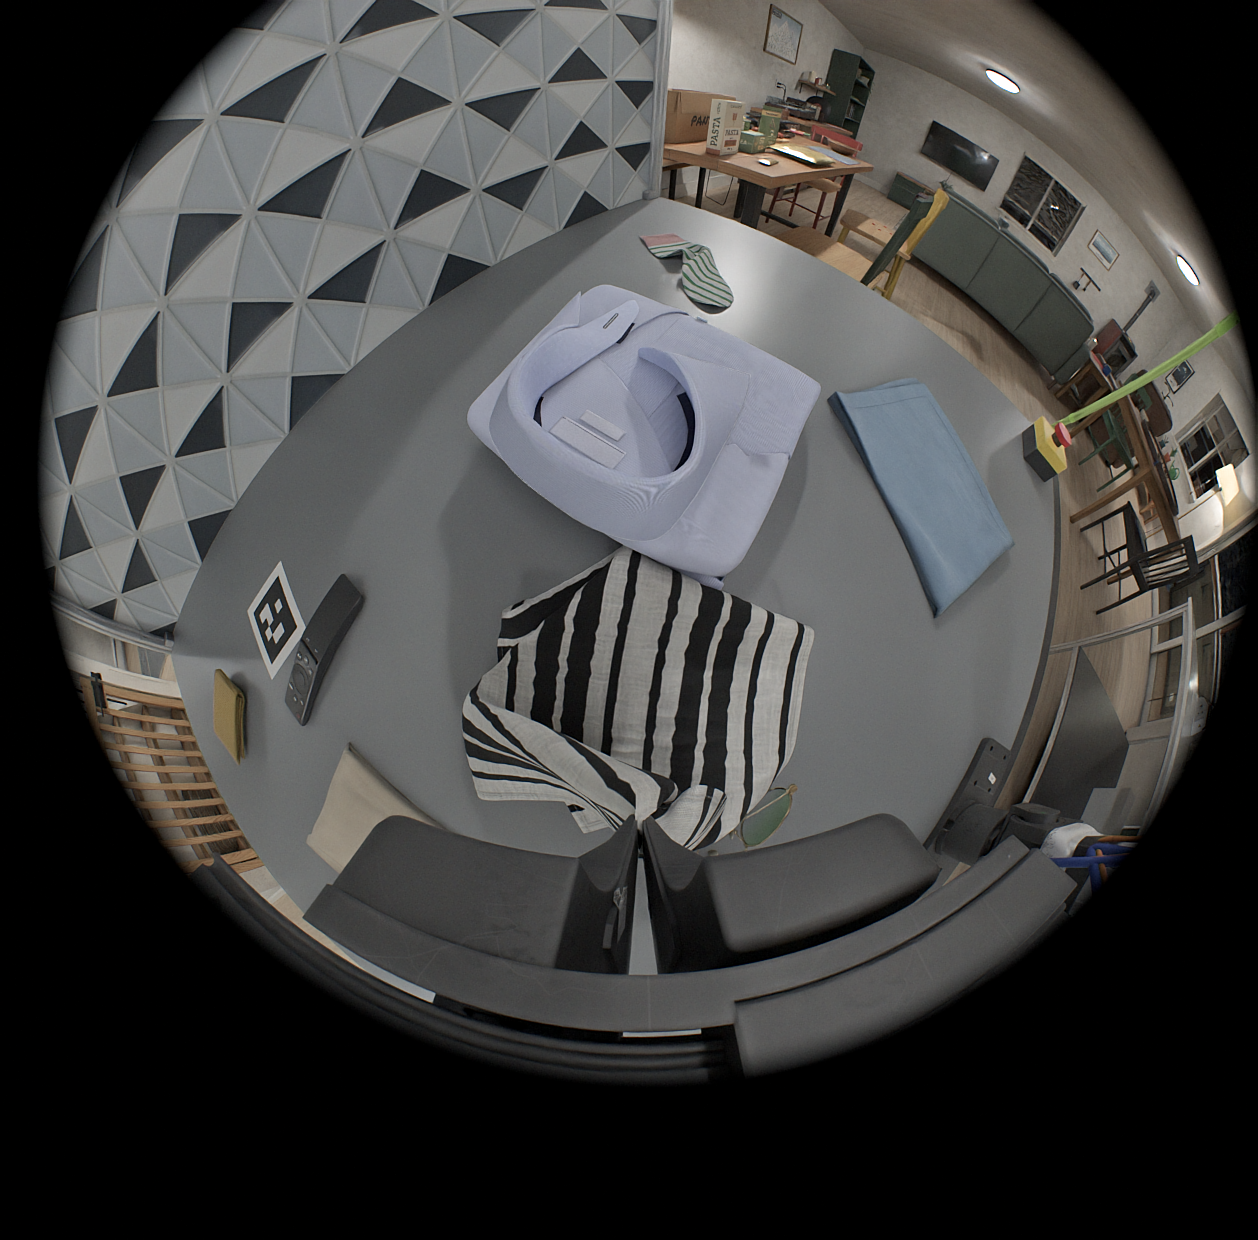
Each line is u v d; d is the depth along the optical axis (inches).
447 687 8.13
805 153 32.00
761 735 7.78
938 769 6.65
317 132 4.45
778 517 11.06
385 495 10.76
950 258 67.10
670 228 19.99
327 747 6.20
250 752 4.61
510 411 7.94
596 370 10.53
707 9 30.80
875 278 38.88
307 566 9.17
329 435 11.85
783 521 11.00
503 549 10.22
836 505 11.32
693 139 33.09
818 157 32.23
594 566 10.06
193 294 3.83
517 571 9.94
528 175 14.63
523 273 16.97
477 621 9.16
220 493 8.67
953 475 12.00
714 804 4.00
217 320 5.59
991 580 9.93
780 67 59.95
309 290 9.25
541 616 8.87
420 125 7.94
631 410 9.88
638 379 10.41
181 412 5.30
